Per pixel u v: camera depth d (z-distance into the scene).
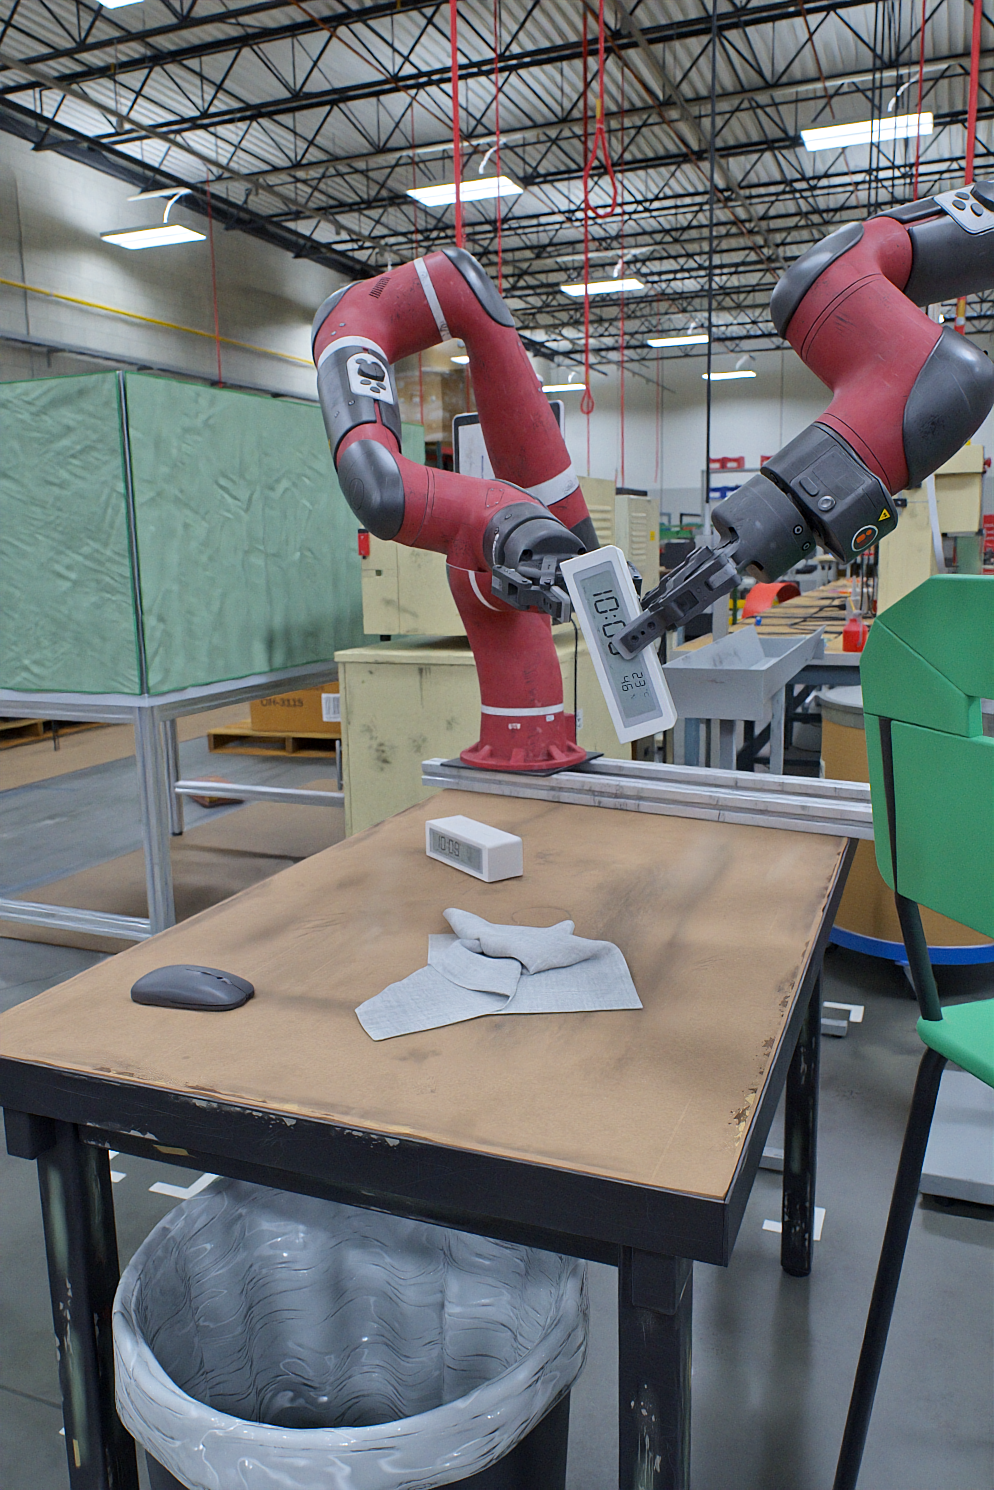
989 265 0.965
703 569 0.820
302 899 1.283
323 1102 0.815
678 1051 0.884
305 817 4.644
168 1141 0.847
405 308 1.384
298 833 4.388
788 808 1.534
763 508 0.842
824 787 1.633
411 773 2.744
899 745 0.987
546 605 0.954
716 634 3.352
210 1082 0.849
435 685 2.678
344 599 3.309
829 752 2.818
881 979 2.846
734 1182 0.705
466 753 1.846
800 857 1.410
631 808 1.665
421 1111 0.799
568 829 1.569
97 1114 0.870
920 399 0.818
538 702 1.774
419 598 2.708
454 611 2.680
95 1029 0.947
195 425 2.653
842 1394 1.476
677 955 1.088
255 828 4.480
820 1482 1.339
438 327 1.403
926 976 1.056
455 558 1.162
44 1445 1.419
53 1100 0.886
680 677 1.759
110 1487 1.027
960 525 3.869
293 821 4.581
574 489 1.521
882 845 1.046
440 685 2.673
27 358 13.166
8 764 5.932
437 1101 0.813
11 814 4.825
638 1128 0.770
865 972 2.894
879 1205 1.889
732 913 1.206
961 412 0.823
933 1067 1.098
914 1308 1.637
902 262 0.911
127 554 2.495
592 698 2.872
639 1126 0.773
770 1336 1.585
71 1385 1.013
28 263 13.110
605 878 1.339
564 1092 0.823
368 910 1.240
